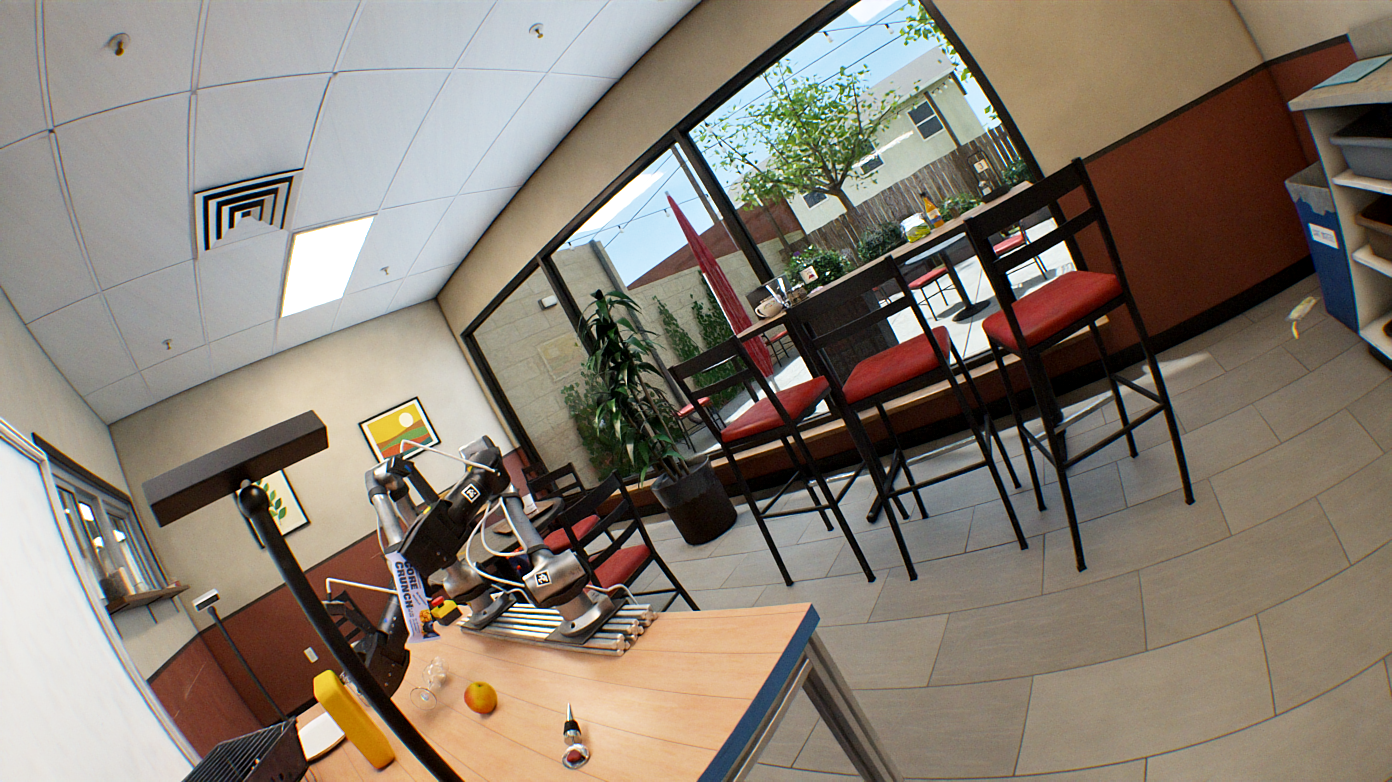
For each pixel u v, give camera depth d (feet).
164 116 3.628
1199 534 2.843
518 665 2.912
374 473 3.383
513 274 13.739
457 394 15.967
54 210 2.947
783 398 6.570
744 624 2.287
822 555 7.144
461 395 16.056
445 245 13.102
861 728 2.167
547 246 12.704
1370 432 1.482
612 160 10.634
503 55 7.119
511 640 3.340
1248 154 3.944
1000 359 4.782
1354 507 1.327
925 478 7.529
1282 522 2.051
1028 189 3.314
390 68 5.881
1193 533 2.915
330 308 12.041
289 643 9.462
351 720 2.049
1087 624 3.083
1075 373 6.779
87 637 1.654
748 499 6.782
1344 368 2.208
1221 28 3.476
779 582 7.052
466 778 1.800
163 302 6.454
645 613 2.747
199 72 3.564
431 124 7.784
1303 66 2.235
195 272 6.584
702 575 8.607
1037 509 5.024
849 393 5.288
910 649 4.285
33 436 3.016
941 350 4.695
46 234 3.030
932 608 4.677
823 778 3.255
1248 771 0.831
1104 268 6.078
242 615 8.875
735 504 11.270
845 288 4.801
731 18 8.091
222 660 7.922
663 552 10.629
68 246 3.555
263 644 8.942
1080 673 2.693
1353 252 1.875
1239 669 1.517
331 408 12.855
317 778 2.021
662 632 2.588
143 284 5.624
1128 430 3.442
